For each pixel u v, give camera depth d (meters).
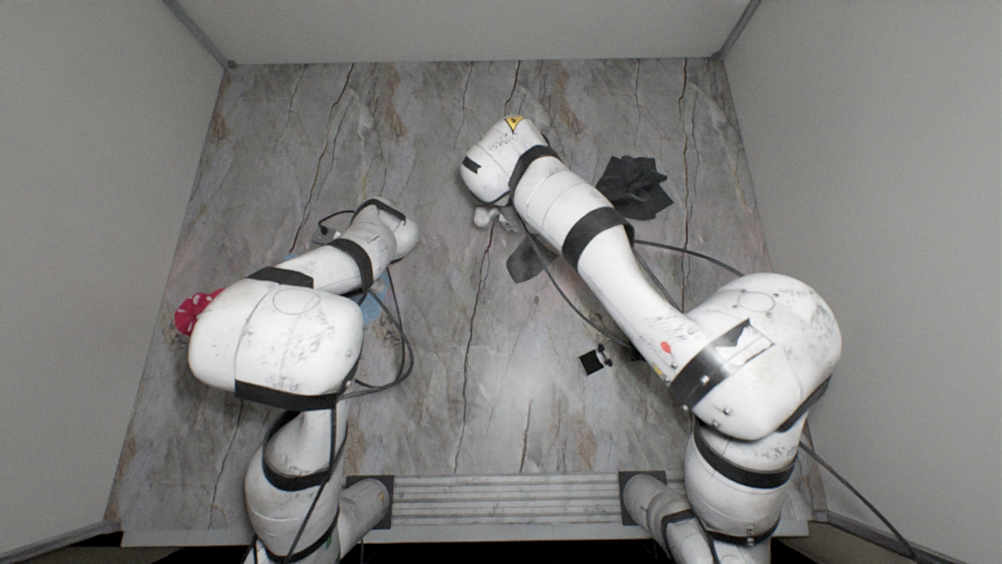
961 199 0.560
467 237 1.002
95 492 0.796
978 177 0.540
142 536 0.803
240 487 0.828
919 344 0.622
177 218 1.002
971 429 0.553
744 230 1.004
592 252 0.314
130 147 0.881
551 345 0.916
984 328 0.536
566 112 1.121
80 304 0.774
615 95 1.139
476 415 0.869
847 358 0.756
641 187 1.022
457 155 1.079
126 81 0.875
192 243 1.001
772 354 0.228
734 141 1.088
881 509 0.691
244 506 0.816
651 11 1.036
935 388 0.599
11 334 0.667
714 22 1.070
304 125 1.112
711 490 0.357
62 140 0.748
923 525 0.620
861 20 0.714
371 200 0.546
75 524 0.759
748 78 1.054
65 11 0.756
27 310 0.689
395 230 0.560
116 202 0.848
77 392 0.766
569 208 0.337
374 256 0.445
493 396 0.882
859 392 0.731
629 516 0.775
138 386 0.891
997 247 0.520
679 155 1.075
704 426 0.370
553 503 0.788
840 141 0.764
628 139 1.092
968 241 0.553
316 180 1.056
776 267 0.955
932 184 0.599
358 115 1.122
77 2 0.778
